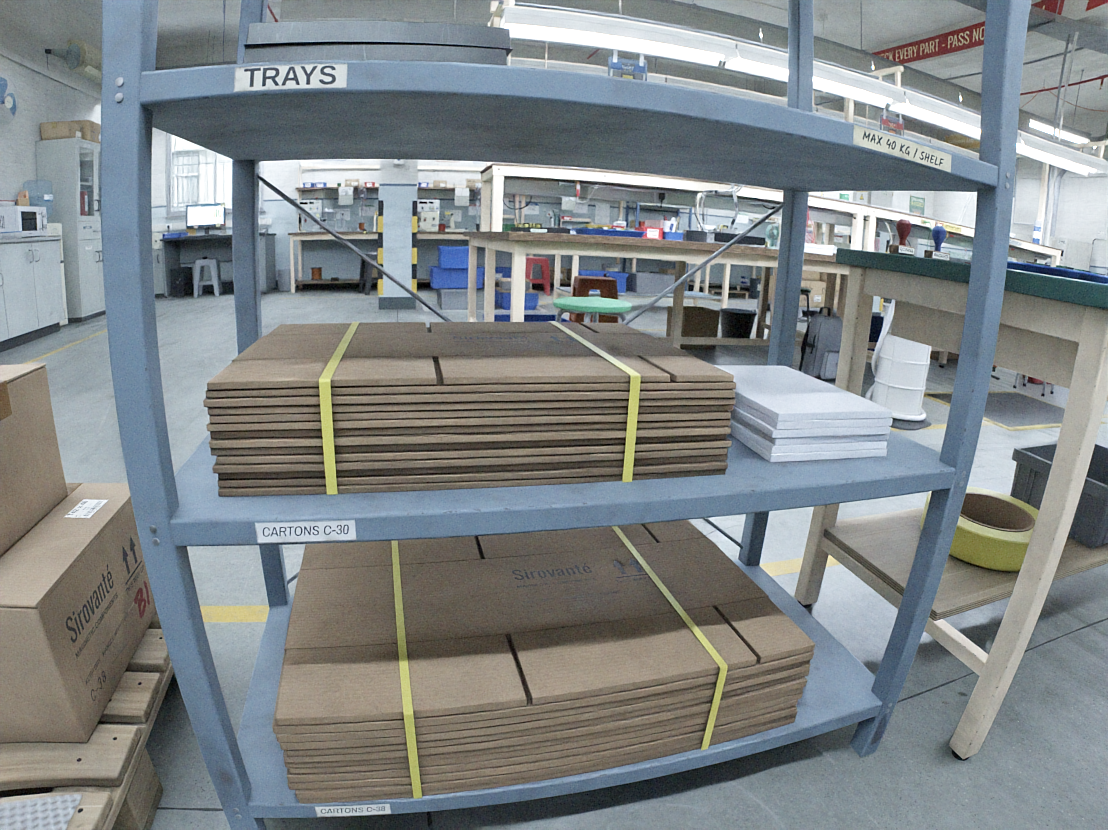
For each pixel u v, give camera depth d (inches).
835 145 21.23
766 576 46.34
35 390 29.58
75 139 181.70
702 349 172.36
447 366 24.08
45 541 27.50
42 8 174.42
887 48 230.95
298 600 31.31
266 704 30.50
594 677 26.87
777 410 27.58
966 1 140.85
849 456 28.52
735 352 170.62
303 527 20.70
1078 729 32.54
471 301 165.33
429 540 38.86
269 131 23.08
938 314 37.08
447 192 317.28
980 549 40.14
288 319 202.52
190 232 285.22
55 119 189.70
